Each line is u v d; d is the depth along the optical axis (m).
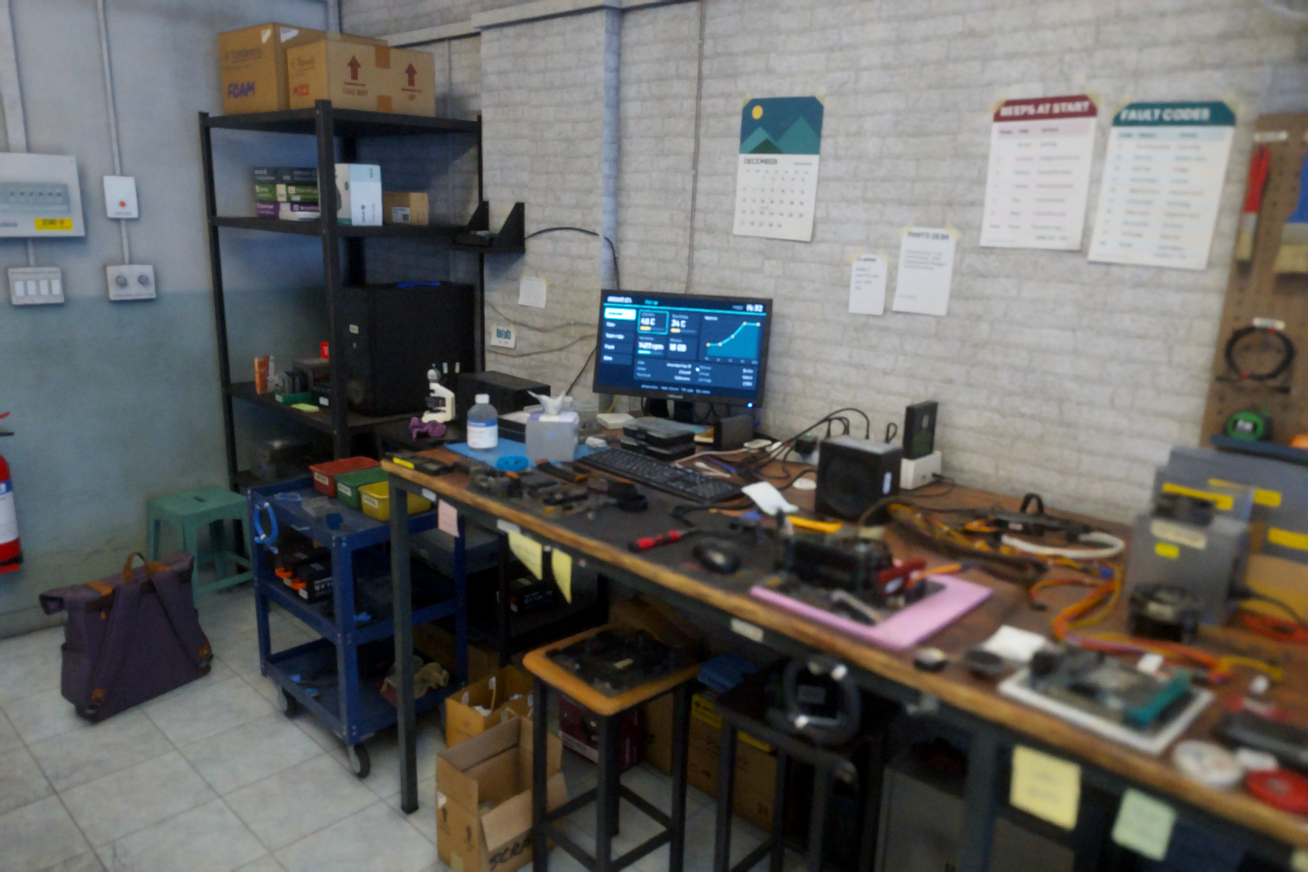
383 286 3.122
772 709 1.442
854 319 2.277
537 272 2.993
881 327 2.229
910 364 2.191
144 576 2.850
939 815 1.944
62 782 2.499
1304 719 1.177
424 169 3.447
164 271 3.420
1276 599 1.470
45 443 3.254
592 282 2.821
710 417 2.654
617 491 1.868
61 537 3.347
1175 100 1.730
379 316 3.041
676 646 2.556
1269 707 1.188
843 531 1.766
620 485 1.925
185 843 2.281
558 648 2.108
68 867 2.190
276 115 2.926
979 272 2.041
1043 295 1.953
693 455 2.309
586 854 2.063
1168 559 1.461
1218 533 1.405
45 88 3.056
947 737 2.278
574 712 2.663
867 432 2.204
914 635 1.349
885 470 1.806
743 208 2.457
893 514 1.814
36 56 3.023
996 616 1.448
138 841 2.283
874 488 1.806
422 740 2.739
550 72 2.806
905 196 2.134
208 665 3.056
